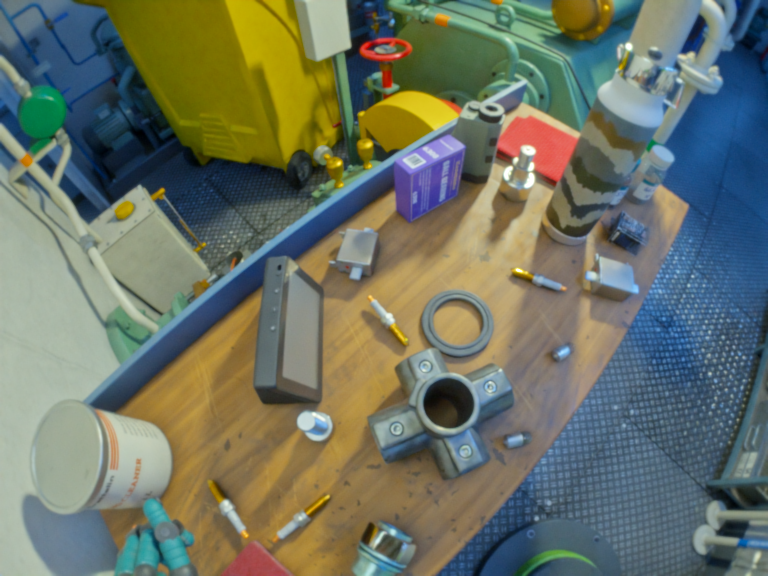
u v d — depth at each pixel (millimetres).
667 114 775
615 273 394
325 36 919
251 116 1321
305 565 286
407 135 1107
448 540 294
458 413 346
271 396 326
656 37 374
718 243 1452
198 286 1036
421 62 1236
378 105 1100
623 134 281
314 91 1496
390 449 291
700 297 1306
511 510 986
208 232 1607
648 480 975
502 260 444
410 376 323
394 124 1114
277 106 1302
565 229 428
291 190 1705
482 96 989
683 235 1482
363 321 412
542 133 559
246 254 1462
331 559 289
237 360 394
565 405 351
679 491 936
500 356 383
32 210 705
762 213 1561
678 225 466
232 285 399
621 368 1186
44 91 594
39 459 225
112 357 707
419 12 932
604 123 289
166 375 387
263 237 1565
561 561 783
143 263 1116
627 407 1112
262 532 302
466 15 940
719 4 1163
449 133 522
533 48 877
